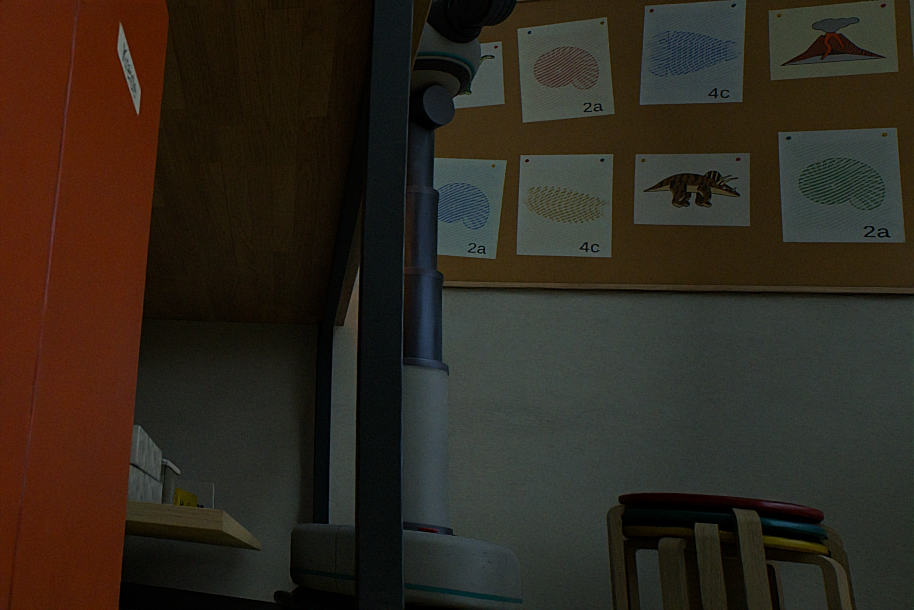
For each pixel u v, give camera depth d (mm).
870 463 2164
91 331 650
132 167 782
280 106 1348
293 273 2112
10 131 449
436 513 1697
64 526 594
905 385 2187
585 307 2388
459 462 2365
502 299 2443
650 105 2470
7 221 450
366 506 870
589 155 2473
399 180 945
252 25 1155
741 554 1728
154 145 894
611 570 1933
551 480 2303
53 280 541
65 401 583
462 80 1930
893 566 2108
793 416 2220
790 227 2312
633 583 1993
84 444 642
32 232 494
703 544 1759
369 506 869
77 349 610
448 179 2551
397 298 913
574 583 2236
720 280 2319
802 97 2386
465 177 2540
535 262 2436
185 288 2325
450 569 1528
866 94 2354
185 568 2471
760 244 2319
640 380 2313
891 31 2377
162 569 2487
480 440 2366
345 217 1618
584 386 2340
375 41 992
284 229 1839
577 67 2544
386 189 946
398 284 917
